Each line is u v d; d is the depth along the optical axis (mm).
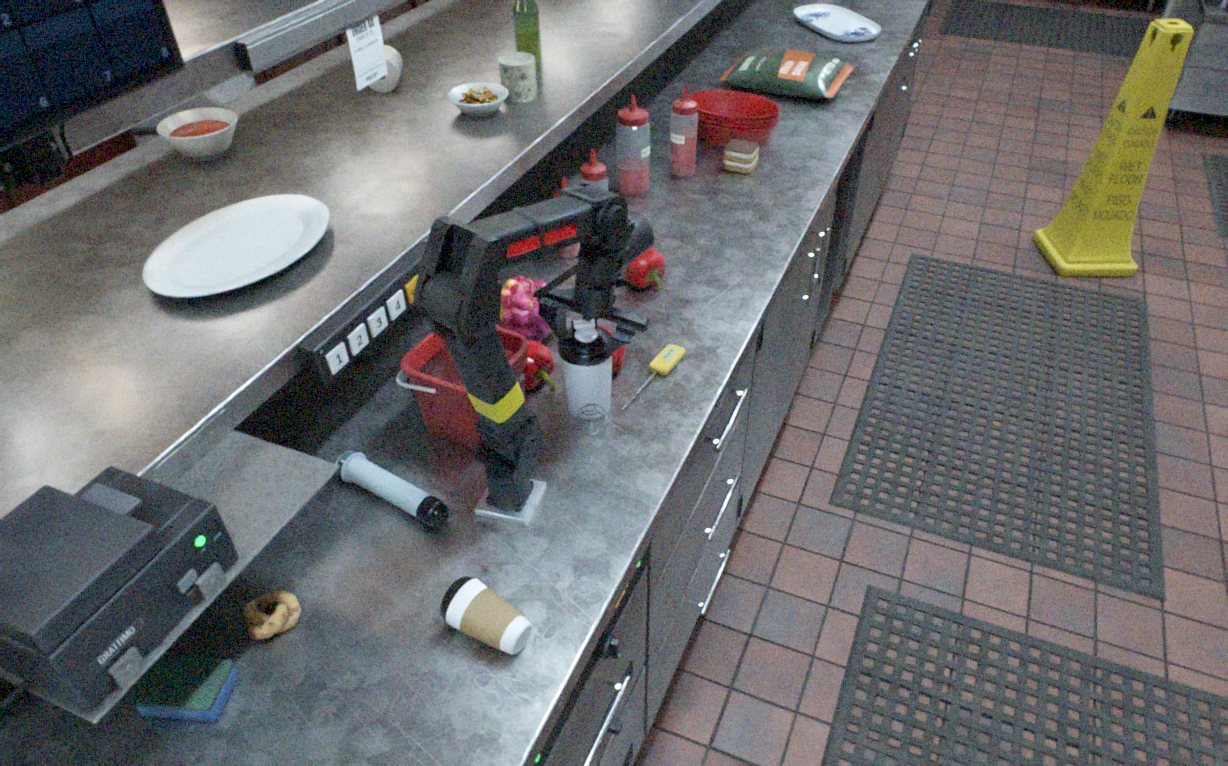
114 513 832
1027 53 5325
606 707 1368
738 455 1934
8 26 798
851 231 2932
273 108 1800
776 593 2238
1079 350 3023
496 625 1040
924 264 3450
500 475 1202
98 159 3128
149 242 1385
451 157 1622
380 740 981
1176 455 2627
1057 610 2198
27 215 1453
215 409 1077
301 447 1347
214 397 1093
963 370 2942
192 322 1217
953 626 2161
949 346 3045
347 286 1287
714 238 1834
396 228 1419
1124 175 3183
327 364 1207
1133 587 2246
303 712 1008
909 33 2847
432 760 963
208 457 1069
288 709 1010
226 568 928
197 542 873
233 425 1109
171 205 1479
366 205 1479
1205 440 2678
